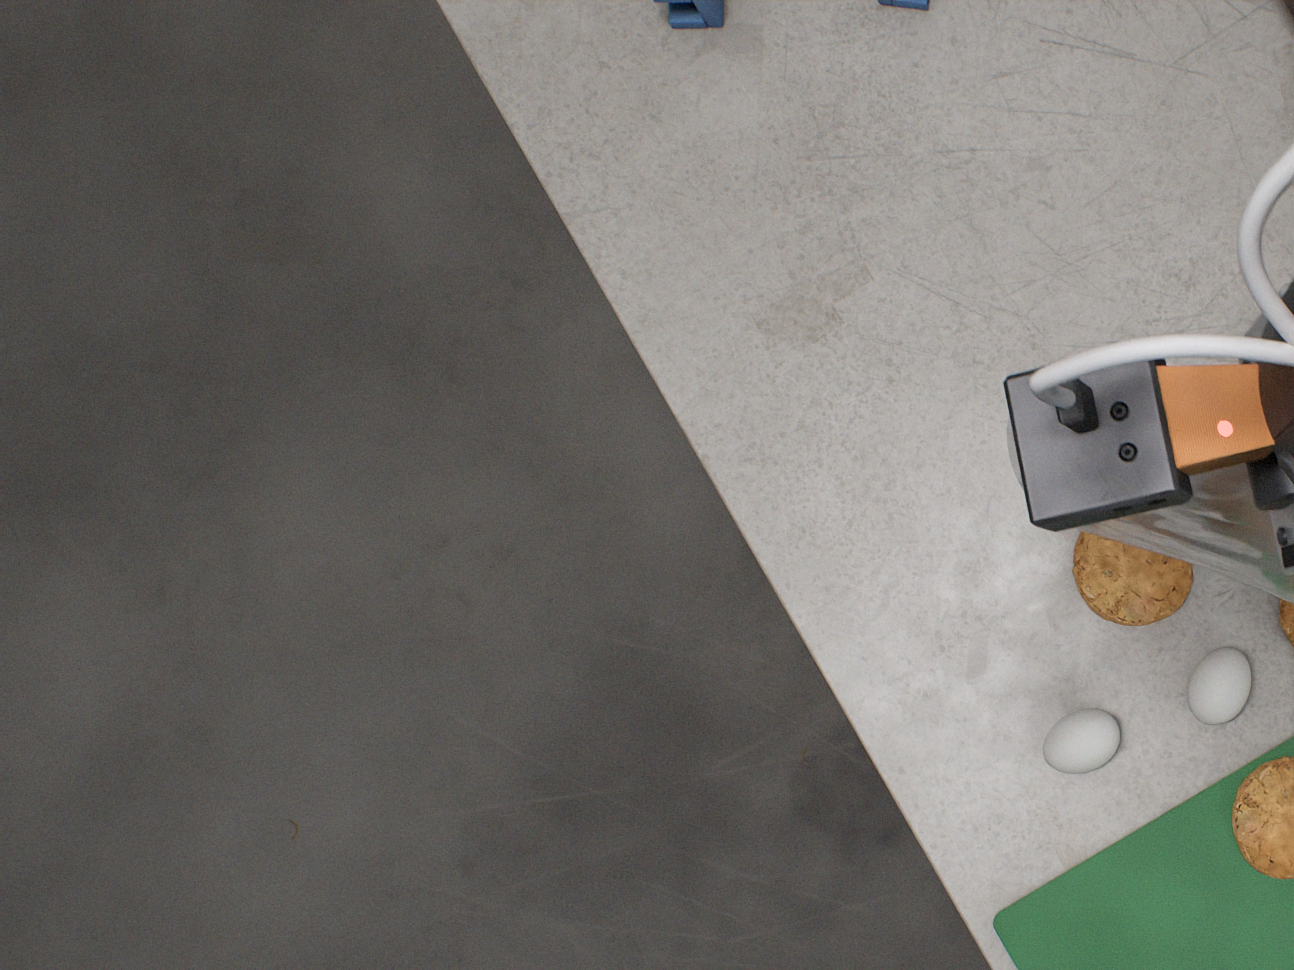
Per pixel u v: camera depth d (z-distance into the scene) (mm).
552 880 1743
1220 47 1004
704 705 1755
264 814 1746
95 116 1791
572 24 1003
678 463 1770
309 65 1795
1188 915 968
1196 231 997
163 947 1737
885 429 988
